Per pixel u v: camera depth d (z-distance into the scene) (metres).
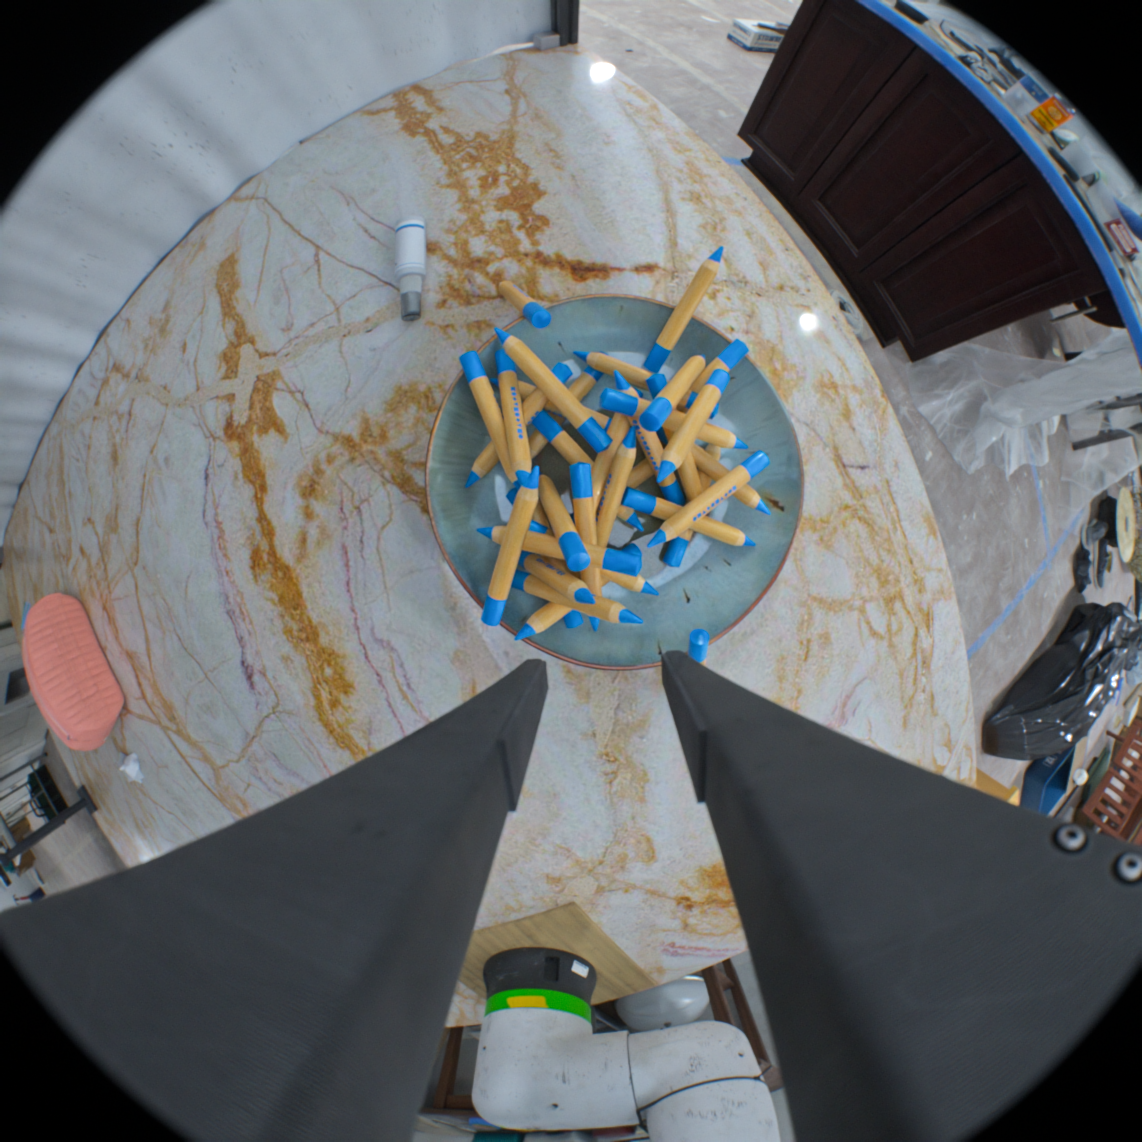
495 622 0.325
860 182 0.662
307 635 0.387
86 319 0.273
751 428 0.348
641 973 0.446
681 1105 0.178
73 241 0.144
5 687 0.627
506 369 0.308
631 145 0.326
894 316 0.916
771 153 0.828
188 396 0.350
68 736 0.273
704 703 0.066
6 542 0.351
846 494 0.380
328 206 0.327
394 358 0.357
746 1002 0.977
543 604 0.366
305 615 0.384
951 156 0.364
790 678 0.401
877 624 0.397
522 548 0.312
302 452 0.365
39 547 0.359
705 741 0.057
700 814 0.418
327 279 0.342
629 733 0.404
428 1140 0.629
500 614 0.324
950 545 1.149
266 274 0.335
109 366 0.333
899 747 0.417
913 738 0.417
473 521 0.356
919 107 0.313
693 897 0.435
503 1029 0.309
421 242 0.317
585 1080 0.232
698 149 0.327
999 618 1.189
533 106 0.314
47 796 1.053
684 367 0.305
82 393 0.333
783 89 0.569
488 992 0.386
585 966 0.425
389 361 0.357
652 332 0.332
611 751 0.406
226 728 0.399
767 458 0.321
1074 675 1.000
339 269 0.341
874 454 0.375
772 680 0.401
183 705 0.395
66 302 0.210
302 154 0.308
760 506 0.339
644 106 0.315
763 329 0.359
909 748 0.418
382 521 0.375
